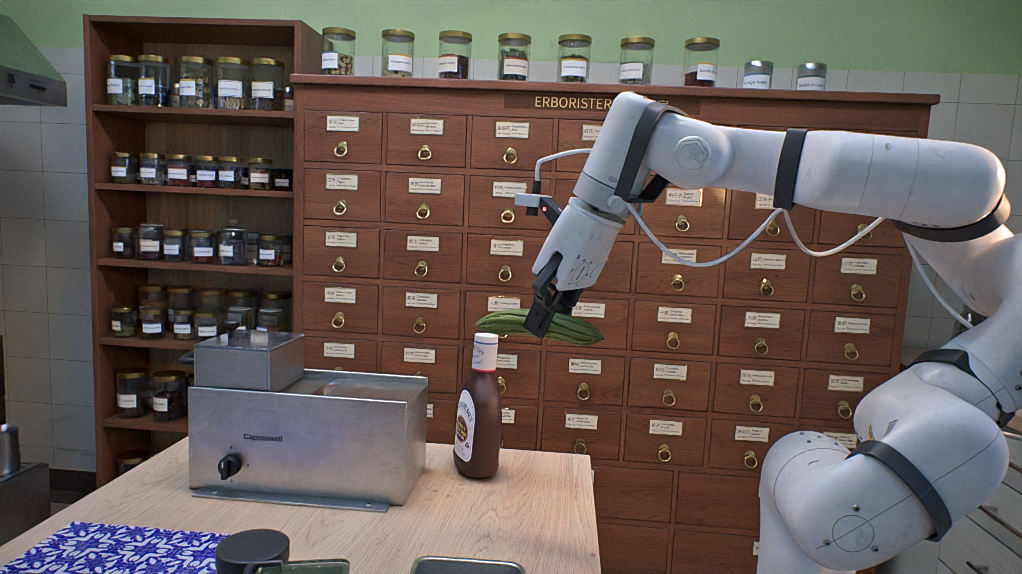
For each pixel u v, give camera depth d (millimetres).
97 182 2447
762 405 2158
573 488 1099
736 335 2157
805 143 740
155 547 853
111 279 2553
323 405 997
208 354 1014
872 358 2129
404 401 1030
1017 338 618
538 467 1183
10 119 2763
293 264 2399
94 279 2471
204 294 2622
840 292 2113
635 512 2256
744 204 2107
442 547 889
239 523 929
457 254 2204
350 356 2275
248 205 2702
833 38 2454
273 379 1024
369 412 992
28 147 2770
